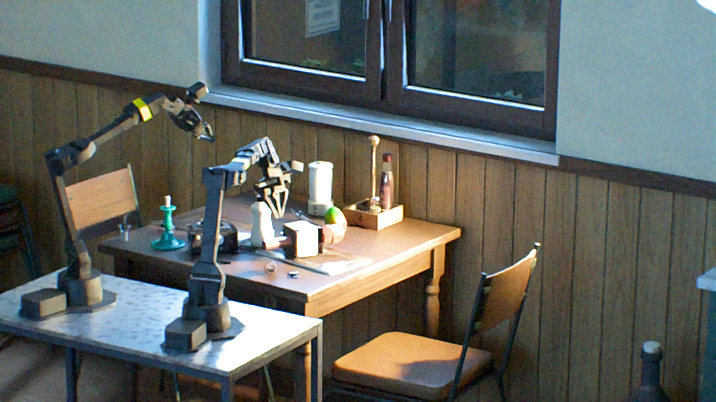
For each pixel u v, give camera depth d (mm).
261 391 6800
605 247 6039
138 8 6906
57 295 5583
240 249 6026
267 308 5802
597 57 5901
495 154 6147
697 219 5831
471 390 6448
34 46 7239
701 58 5705
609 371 6125
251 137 6743
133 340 5397
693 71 5729
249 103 6668
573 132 6007
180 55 6844
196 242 5952
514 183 6174
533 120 6189
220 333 5431
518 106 6213
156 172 7032
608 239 6021
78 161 5537
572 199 6063
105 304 5650
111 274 7275
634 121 5877
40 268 7202
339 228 5995
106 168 7169
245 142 6764
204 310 5409
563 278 6146
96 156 7185
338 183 6572
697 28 5691
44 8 7167
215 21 6841
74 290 5625
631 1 5794
